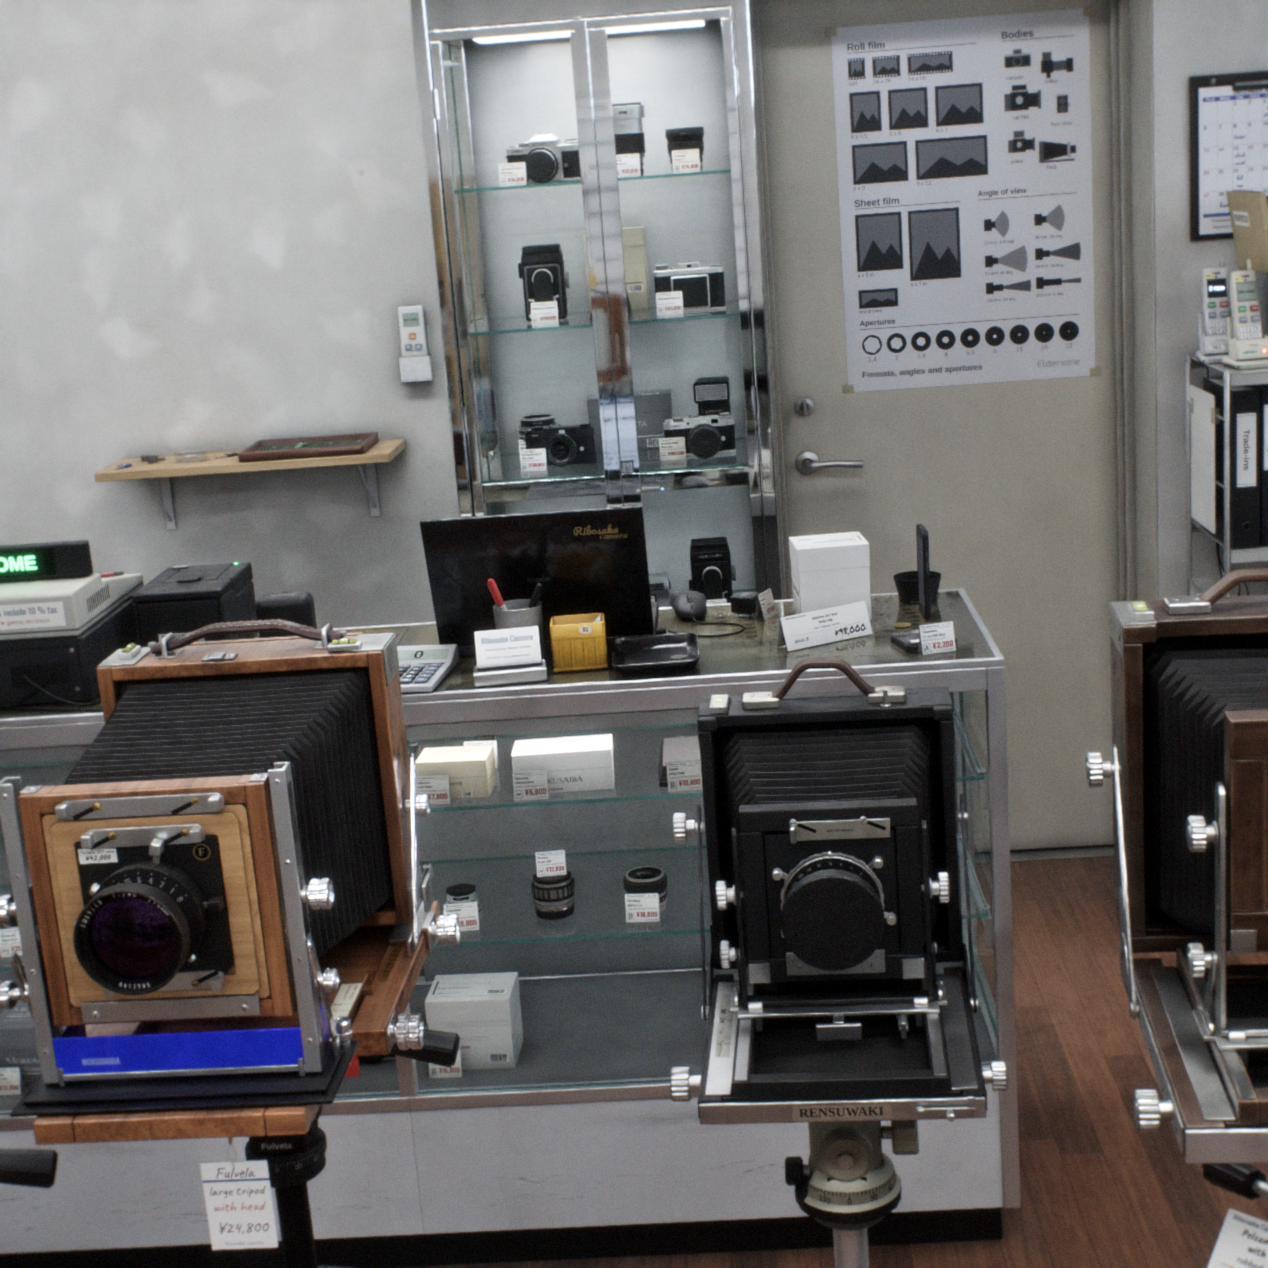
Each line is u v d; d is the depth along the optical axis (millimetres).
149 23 3863
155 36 3869
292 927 1304
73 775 1355
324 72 3873
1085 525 4298
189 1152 2909
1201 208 3863
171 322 4005
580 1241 2949
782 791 1474
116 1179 2924
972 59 4068
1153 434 3998
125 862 1295
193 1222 2937
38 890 1306
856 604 2856
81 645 2787
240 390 4034
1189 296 3916
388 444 3968
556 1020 3096
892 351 4221
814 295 4199
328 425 4045
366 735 1537
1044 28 4048
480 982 2979
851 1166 1457
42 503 4108
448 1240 2958
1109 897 4191
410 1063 2856
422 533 2802
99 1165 2920
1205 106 3816
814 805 1436
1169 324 3931
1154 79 3818
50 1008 1345
